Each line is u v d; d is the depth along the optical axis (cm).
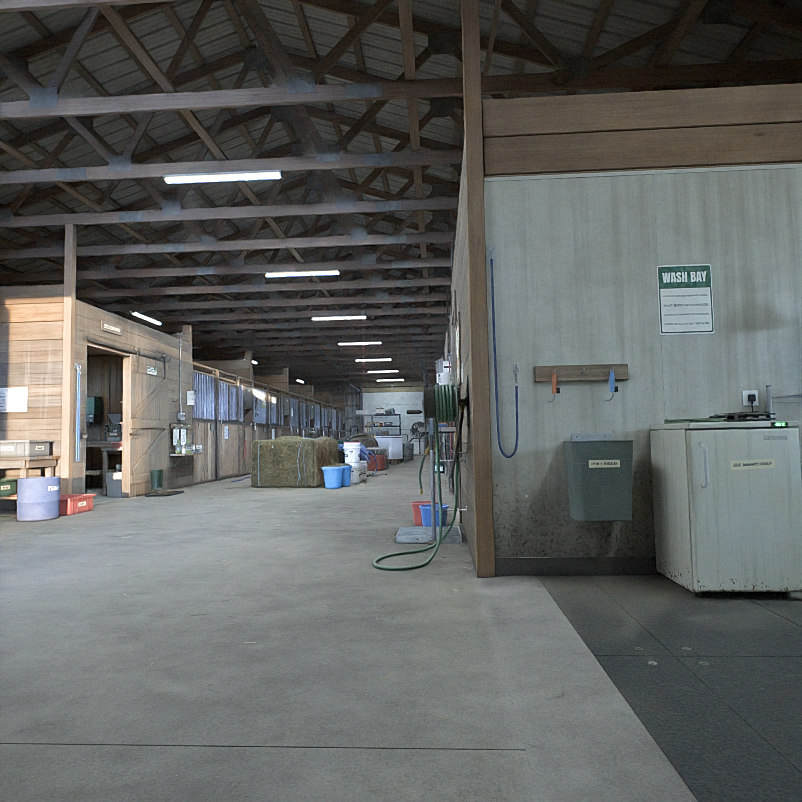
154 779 141.4
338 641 235.6
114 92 761.0
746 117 347.1
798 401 331.7
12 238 996.2
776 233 340.7
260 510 684.6
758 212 342.1
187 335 1116.0
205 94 497.7
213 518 621.1
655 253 344.2
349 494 862.4
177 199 749.9
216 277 1450.8
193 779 141.1
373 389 2949.5
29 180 633.0
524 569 337.0
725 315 339.6
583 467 313.3
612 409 340.2
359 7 622.6
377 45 690.3
